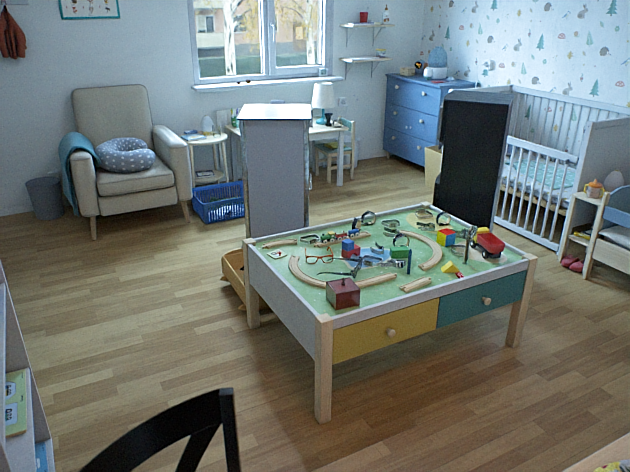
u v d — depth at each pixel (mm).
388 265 2273
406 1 4902
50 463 1798
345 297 1957
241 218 3939
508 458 1912
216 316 2747
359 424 2063
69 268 3213
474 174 2824
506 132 2972
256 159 3157
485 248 2338
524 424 2065
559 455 1924
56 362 2396
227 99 4453
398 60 5108
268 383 2278
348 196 4376
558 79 3894
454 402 2176
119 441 875
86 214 3464
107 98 3819
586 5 3585
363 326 1970
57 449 1937
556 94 3879
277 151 3139
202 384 2269
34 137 3869
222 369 2361
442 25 4847
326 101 4356
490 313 2785
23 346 1724
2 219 3901
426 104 4613
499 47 4318
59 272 3167
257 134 3092
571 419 2089
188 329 2640
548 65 3945
